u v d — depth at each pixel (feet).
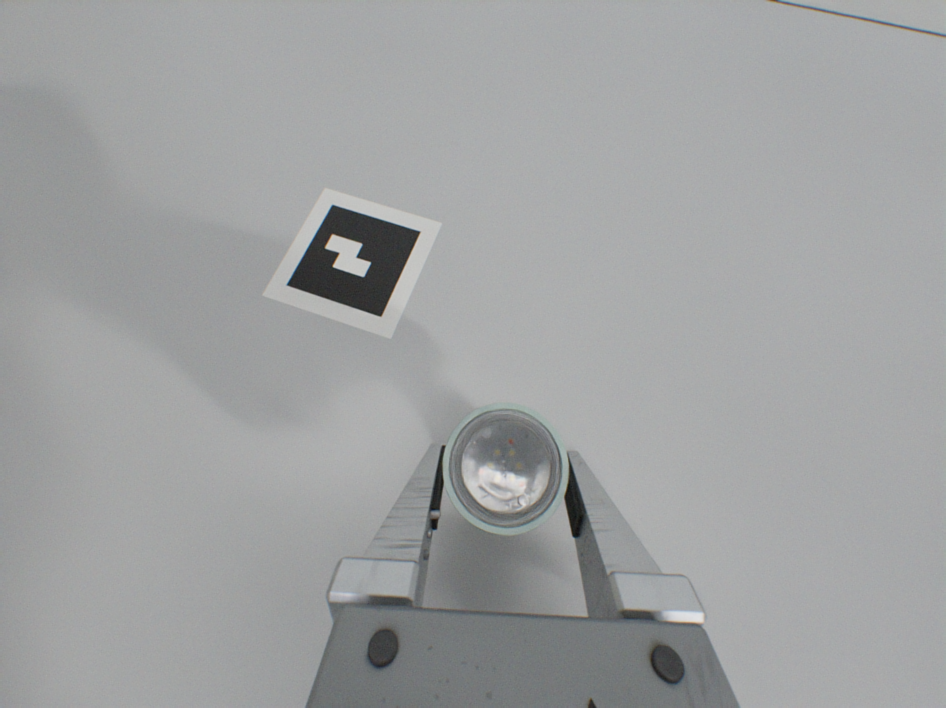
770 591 0.609
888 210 0.855
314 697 0.224
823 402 0.710
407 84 0.963
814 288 0.788
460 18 1.048
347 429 0.684
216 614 0.590
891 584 0.614
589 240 0.819
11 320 0.744
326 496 0.647
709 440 0.685
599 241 0.819
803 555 0.626
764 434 0.690
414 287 0.778
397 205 0.843
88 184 0.852
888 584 0.614
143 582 0.602
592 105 0.947
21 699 0.552
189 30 1.020
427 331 0.747
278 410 0.693
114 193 0.845
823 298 0.781
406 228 0.822
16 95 0.937
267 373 0.716
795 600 0.605
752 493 0.657
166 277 0.778
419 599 0.346
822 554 0.627
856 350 0.745
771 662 0.578
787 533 0.637
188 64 0.978
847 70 1.001
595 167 0.884
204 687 0.560
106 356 0.722
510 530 0.451
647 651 0.251
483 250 0.808
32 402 0.692
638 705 0.226
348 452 0.671
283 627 0.586
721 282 0.790
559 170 0.880
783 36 1.041
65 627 0.581
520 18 1.051
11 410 0.687
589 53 1.008
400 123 0.921
